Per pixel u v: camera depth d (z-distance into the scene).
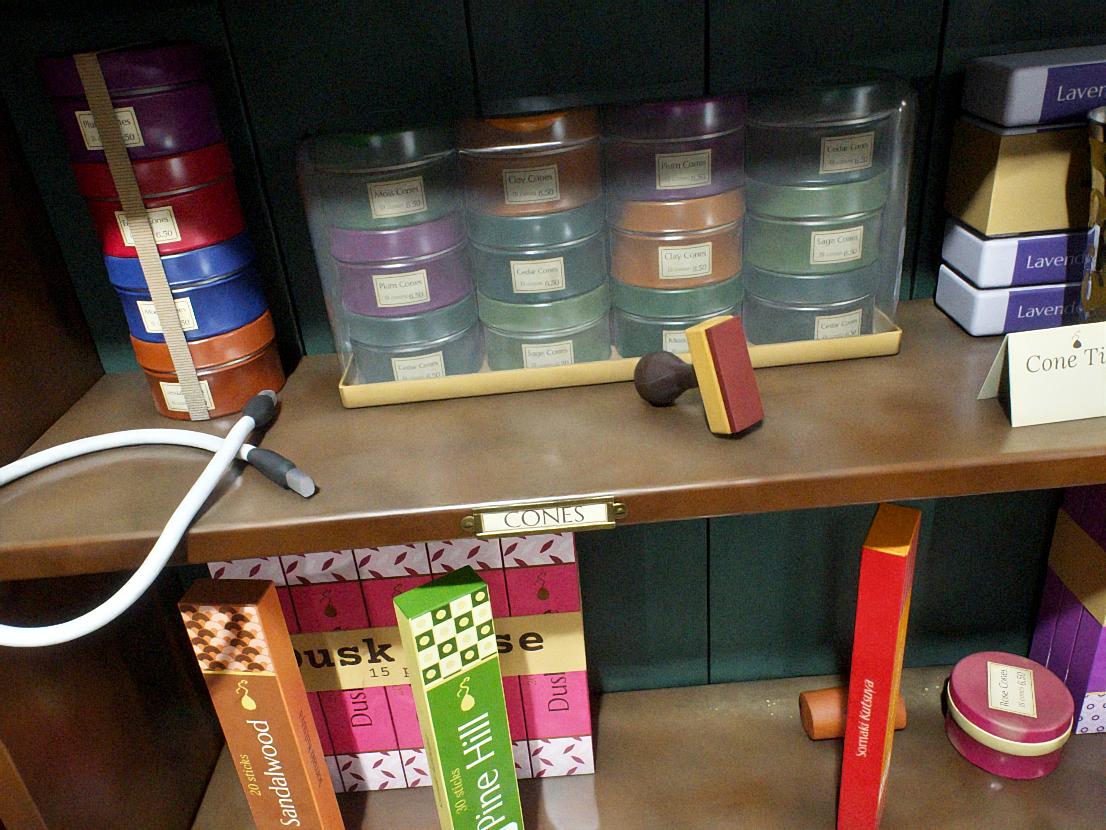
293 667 0.492
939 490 0.384
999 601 0.663
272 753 0.505
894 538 0.455
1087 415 0.400
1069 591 0.609
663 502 0.383
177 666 0.619
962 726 0.601
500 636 0.563
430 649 0.445
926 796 0.587
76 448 0.449
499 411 0.457
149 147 0.415
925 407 0.422
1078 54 0.441
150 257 0.434
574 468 0.400
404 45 0.471
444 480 0.400
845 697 0.625
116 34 0.465
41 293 0.496
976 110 0.459
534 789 0.617
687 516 0.387
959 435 0.396
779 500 0.384
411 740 0.606
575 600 0.551
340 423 0.461
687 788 0.607
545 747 0.611
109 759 0.523
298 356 0.550
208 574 0.629
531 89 0.483
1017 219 0.452
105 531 0.387
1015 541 0.637
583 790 0.613
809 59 0.481
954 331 0.496
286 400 0.492
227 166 0.450
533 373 0.469
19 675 0.448
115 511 0.401
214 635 0.466
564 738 0.607
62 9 0.459
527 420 0.446
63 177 0.498
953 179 0.490
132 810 0.544
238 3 0.460
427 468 0.411
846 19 0.472
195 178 0.430
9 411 0.458
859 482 0.381
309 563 0.534
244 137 0.491
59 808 0.472
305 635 0.560
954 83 0.489
